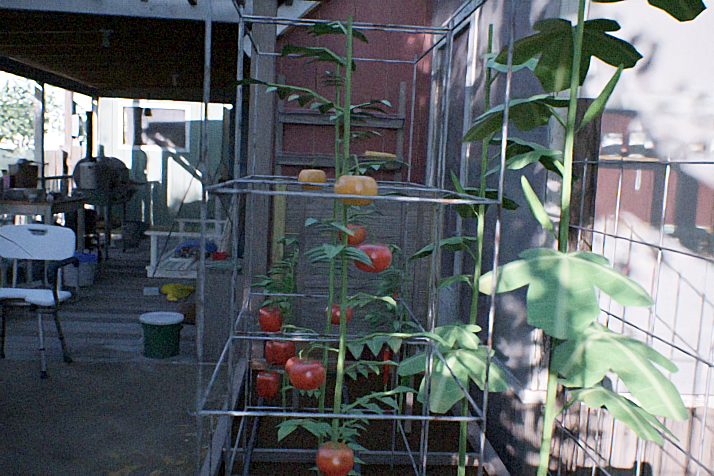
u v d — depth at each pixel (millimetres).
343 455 1083
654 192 4091
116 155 11536
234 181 1254
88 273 6198
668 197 4100
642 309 2366
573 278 968
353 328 2752
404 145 3966
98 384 3611
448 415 2263
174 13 3828
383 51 3899
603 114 4019
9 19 5526
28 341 4344
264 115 2607
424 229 2725
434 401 1436
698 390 2070
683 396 2023
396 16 3881
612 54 1204
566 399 1824
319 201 2686
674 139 4063
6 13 4937
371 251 1127
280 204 2635
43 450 2792
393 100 3933
